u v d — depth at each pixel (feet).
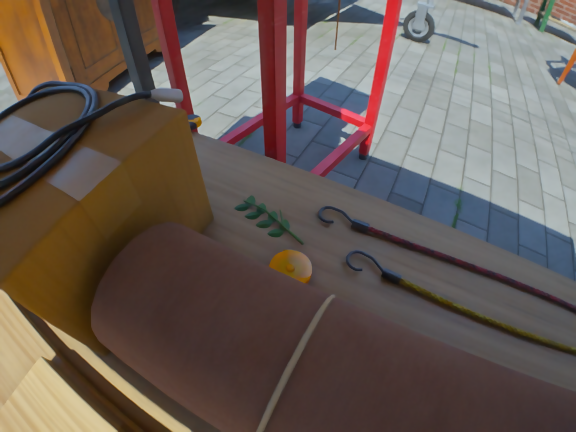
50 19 2.690
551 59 6.004
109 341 0.718
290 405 0.559
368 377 0.575
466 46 5.699
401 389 0.555
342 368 0.589
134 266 0.742
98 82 3.755
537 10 10.325
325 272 1.183
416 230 1.310
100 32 3.478
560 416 0.479
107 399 0.845
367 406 0.538
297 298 0.726
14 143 0.856
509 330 0.979
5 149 0.838
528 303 1.057
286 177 1.522
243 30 5.780
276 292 0.729
